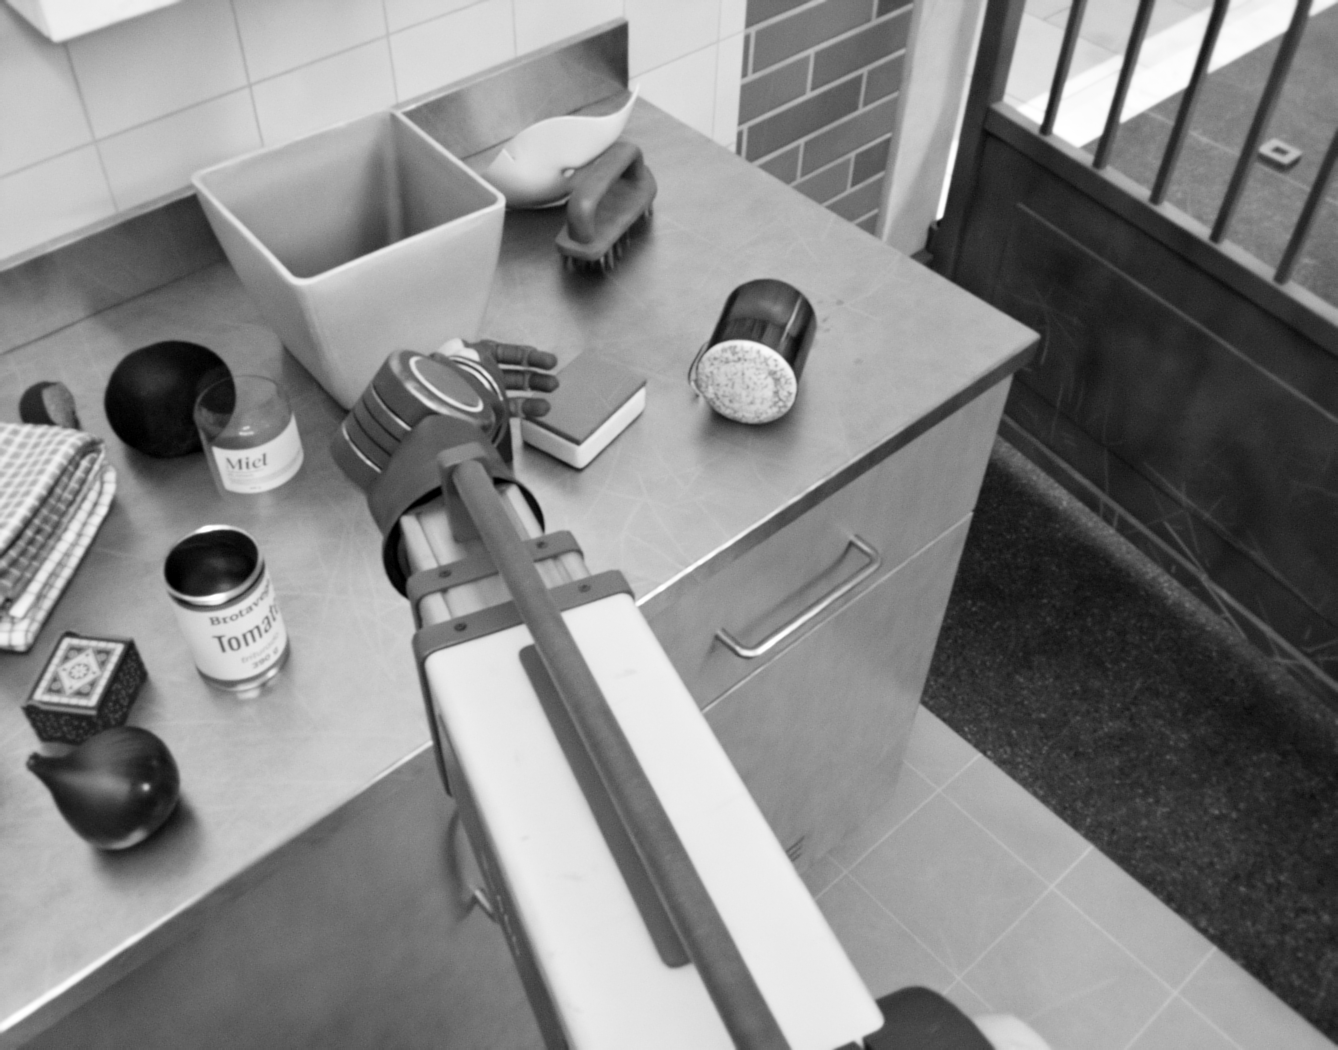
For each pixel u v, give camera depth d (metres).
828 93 1.916
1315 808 1.894
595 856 0.451
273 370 1.149
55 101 1.077
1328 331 1.713
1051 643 2.095
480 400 0.726
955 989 1.699
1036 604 2.150
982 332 1.200
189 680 0.919
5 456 0.976
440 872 1.022
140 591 0.974
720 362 1.066
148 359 1.025
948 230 2.261
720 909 0.433
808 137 1.944
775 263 1.270
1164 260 1.914
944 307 1.225
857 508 1.166
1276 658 2.016
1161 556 2.141
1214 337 1.888
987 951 1.735
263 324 1.193
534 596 0.509
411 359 0.708
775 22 1.750
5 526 0.914
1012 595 2.163
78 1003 0.784
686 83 1.578
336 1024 1.048
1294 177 3.053
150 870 0.819
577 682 0.474
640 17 1.467
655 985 0.413
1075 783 1.918
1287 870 1.825
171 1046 0.900
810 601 1.213
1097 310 2.058
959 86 2.121
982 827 1.862
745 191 1.355
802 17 1.782
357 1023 1.072
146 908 0.802
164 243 1.205
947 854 1.832
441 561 0.597
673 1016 0.405
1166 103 3.275
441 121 1.341
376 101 1.292
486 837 0.478
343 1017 1.049
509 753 0.487
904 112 2.064
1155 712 2.006
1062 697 2.023
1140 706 2.014
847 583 1.154
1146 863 1.831
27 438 0.989
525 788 0.474
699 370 1.083
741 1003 0.376
